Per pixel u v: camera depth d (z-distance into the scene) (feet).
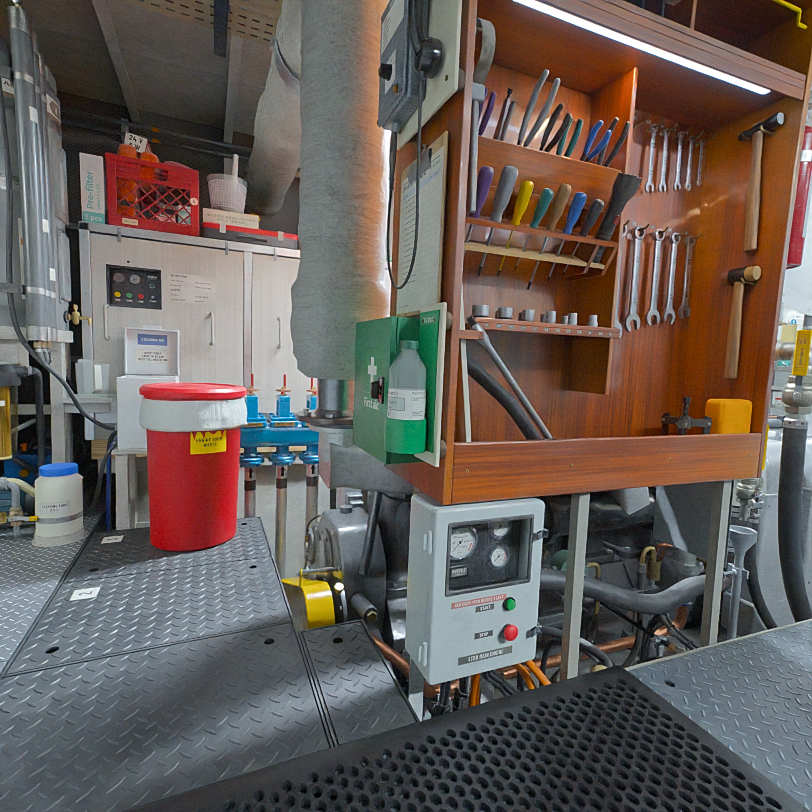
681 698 3.373
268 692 3.241
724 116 4.385
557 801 2.499
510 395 3.515
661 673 3.630
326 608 4.580
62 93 9.026
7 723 2.941
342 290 3.905
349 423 4.078
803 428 4.357
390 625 4.908
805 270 7.446
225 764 2.683
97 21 7.050
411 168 3.345
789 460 4.434
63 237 5.929
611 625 5.934
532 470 3.289
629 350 4.574
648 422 4.769
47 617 4.053
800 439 4.371
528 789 2.578
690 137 4.497
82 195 6.315
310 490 7.016
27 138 4.997
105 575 4.806
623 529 6.509
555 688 3.352
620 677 3.492
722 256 4.533
